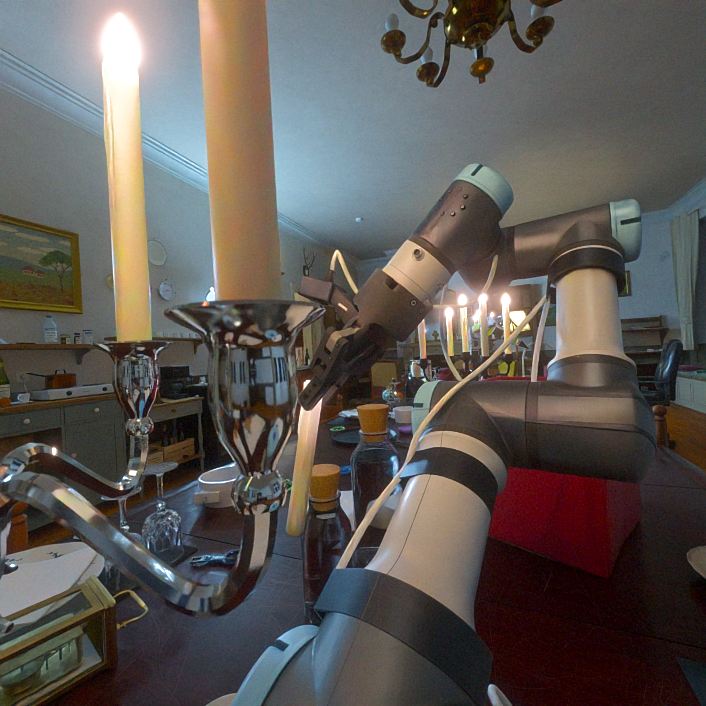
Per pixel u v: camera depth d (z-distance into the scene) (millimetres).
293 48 2559
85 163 3057
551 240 363
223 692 383
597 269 322
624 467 239
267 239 112
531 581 534
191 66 2667
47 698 374
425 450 279
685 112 3543
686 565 551
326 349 352
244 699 163
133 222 245
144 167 3573
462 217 336
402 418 1732
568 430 253
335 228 6287
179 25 2337
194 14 2268
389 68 2788
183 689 389
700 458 3145
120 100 243
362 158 4062
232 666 415
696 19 2502
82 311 2950
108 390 2810
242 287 108
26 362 2608
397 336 364
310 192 4841
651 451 237
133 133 248
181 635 466
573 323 306
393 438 1395
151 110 3107
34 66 2591
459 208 337
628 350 6625
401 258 357
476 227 340
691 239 5633
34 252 2681
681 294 5846
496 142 3888
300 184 4599
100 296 3116
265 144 113
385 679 153
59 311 2798
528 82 3019
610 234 334
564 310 322
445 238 341
